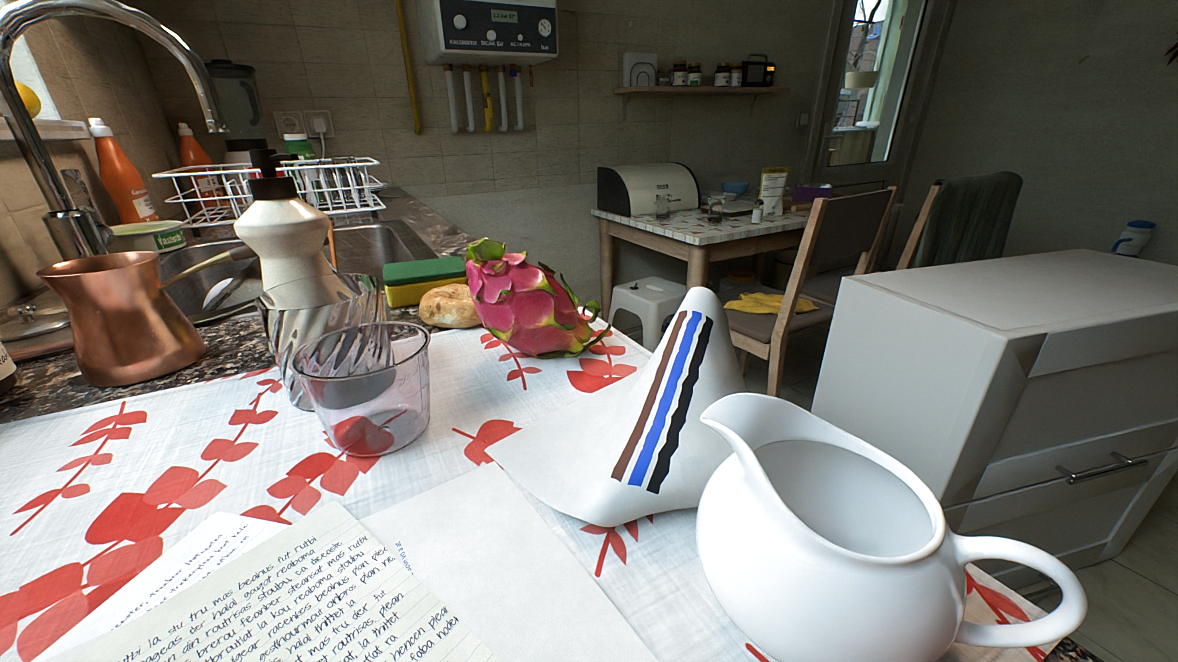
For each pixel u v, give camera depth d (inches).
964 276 39.99
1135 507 43.64
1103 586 44.77
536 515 9.17
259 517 9.36
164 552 8.64
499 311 13.96
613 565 8.10
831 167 109.52
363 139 62.94
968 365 31.29
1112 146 90.99
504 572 7.97
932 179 119.50
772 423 7.15
